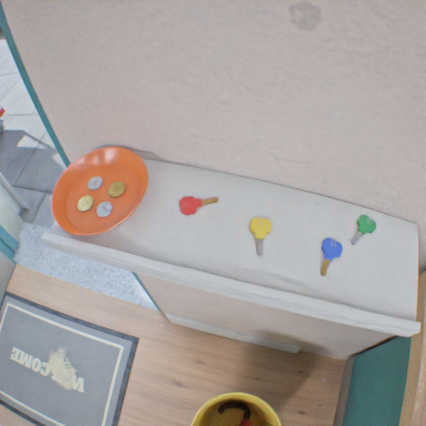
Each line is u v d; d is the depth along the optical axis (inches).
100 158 15.72
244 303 35.47
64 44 9.66
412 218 15.64
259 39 9.04
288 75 10.22
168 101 12.48
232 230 14.98
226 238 14.81
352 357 44.92
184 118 13.30
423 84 8.73
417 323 13.26
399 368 29.52
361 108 10.68
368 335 36.26
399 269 14.72
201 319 47.60
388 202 15.13
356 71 9.27
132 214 15.06
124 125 14.28
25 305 51.51
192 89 11.69
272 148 13.97
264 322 40.74
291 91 10.86
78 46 9.82
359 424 34.77
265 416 40.39
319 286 14.20
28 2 7.22
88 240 14.44
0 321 49.82
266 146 13.94
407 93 9.34
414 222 15.88
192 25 8.85
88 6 7.97
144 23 8.85
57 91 12.33
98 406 46.34
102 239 14.50
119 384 48.07
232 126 13.25
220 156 15.24
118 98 12.62
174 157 15.98
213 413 47.55
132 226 14.82
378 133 11.51
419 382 15.75
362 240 15.17
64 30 8.95
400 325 13.20
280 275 14.29
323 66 9.48
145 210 15.16
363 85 9.71
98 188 15.42
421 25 6.72
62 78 11.53
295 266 14.49
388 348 33.68
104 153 15.61
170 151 15.60
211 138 14.20
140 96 12.39
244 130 13.32
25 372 46.92
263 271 14.32
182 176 15.99
